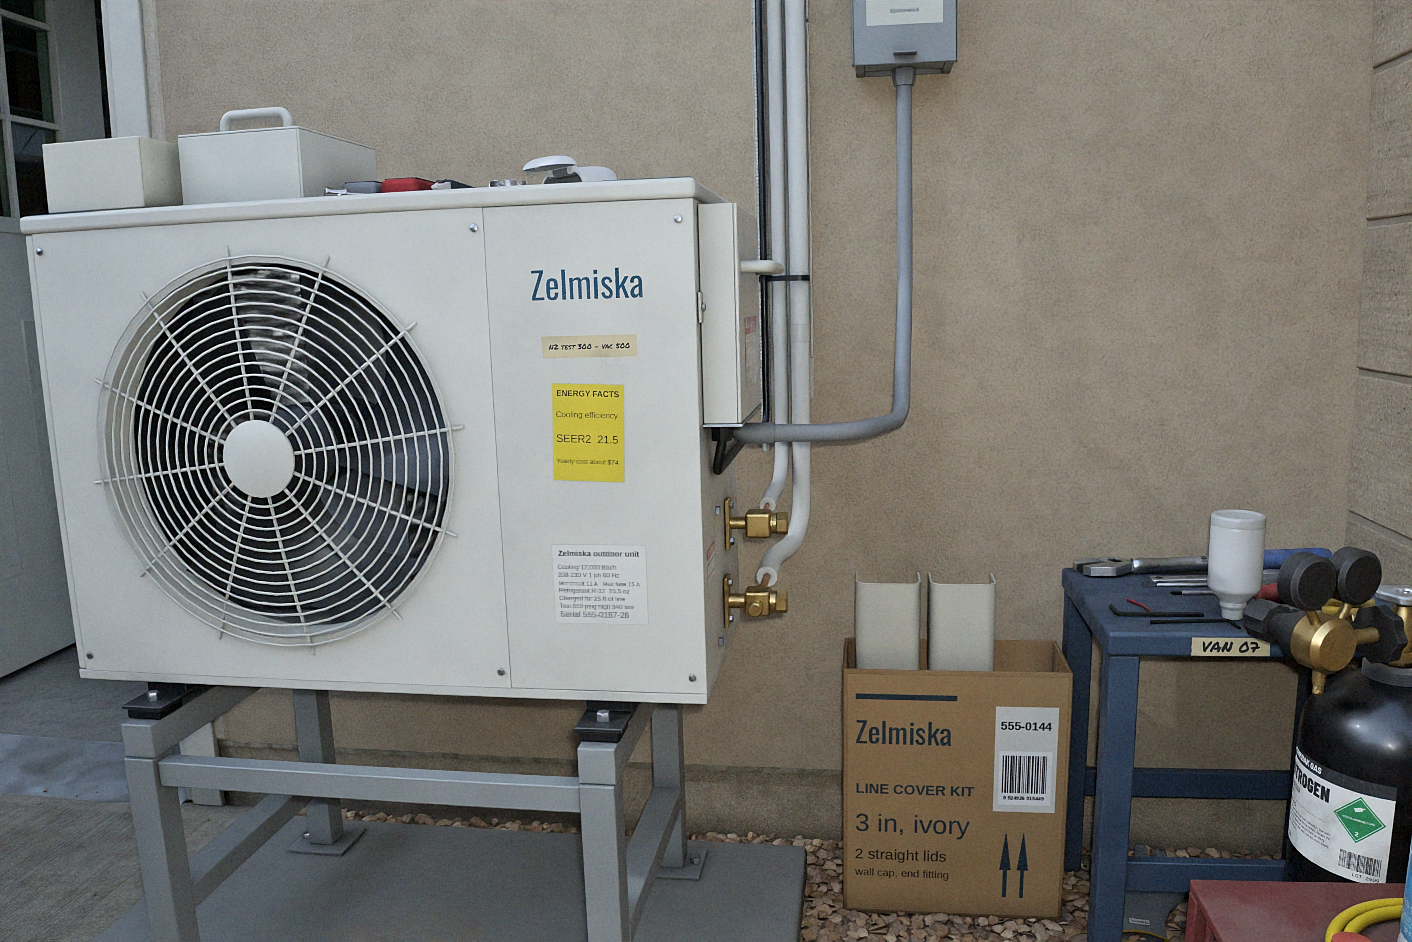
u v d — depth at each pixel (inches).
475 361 42.23
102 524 46.10
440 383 42.61
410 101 61.04
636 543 42.53
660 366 41.16
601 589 43.07
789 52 55.95
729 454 47.77
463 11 59.69
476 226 41.21
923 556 61.16
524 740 66.95
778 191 57.44
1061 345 58.01
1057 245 57.14
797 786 65.00
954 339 58.82
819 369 60.21
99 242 43.81
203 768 45.32
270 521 47.63
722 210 40.68
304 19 61.12
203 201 45.00
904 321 55.05
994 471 59.73
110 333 44.45
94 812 69.79
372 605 53.45
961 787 54.88
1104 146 55.91
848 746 55.40
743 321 42.73
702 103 58.64
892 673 54.39
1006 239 57.49
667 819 53.66
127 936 52.23
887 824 55.83
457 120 60.82
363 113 61.57
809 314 59.61
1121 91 55.30
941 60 53.38
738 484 62.05
